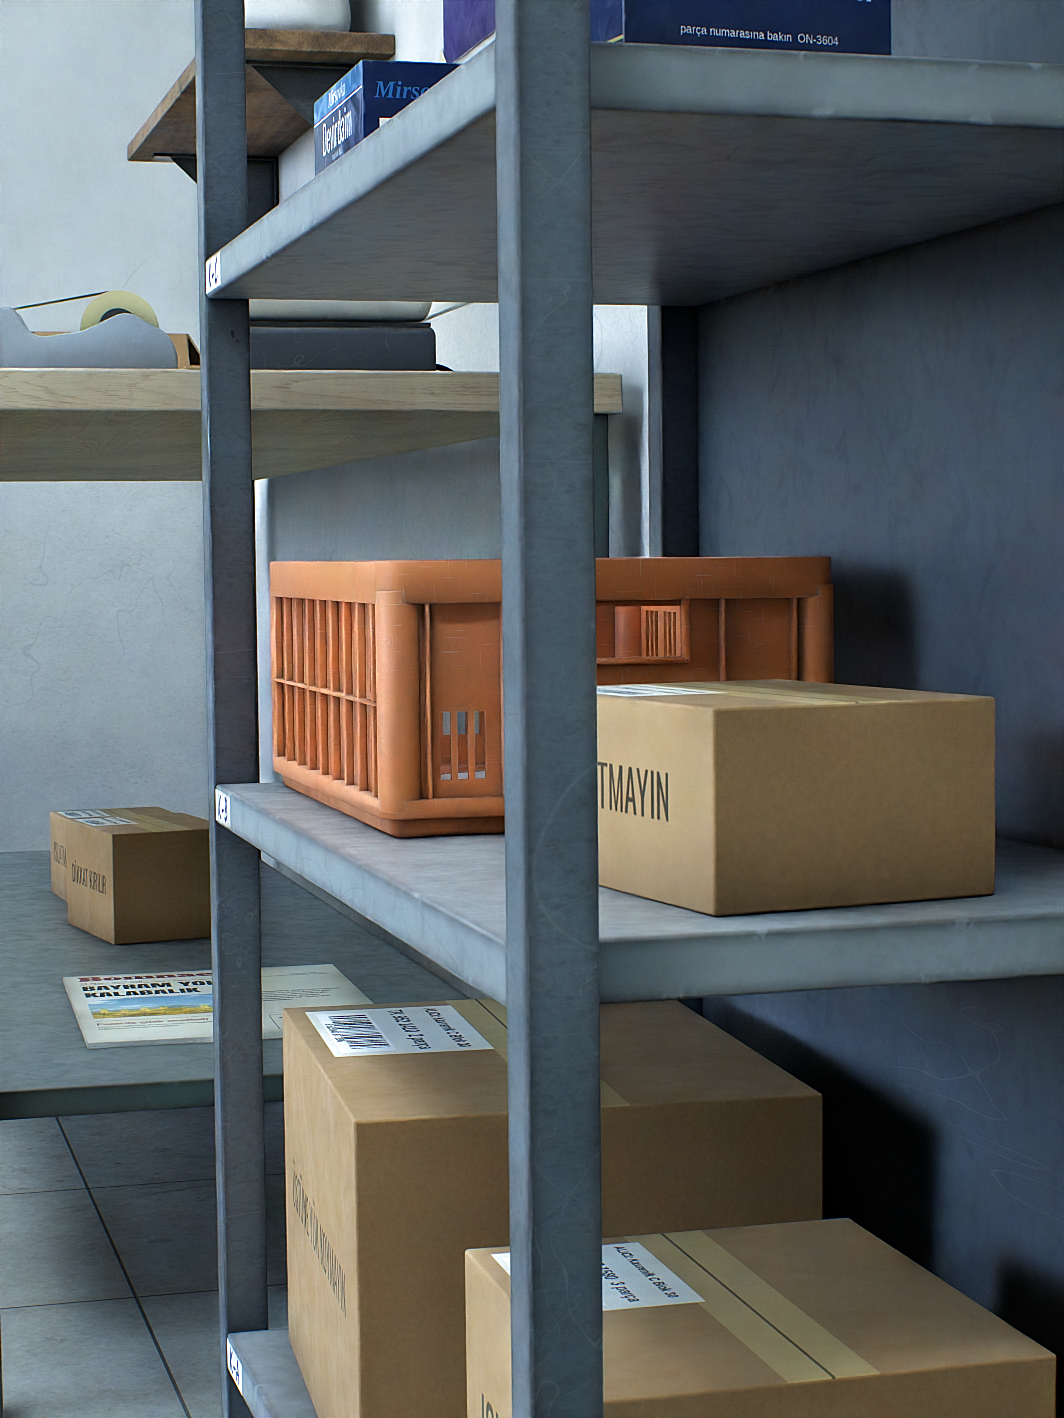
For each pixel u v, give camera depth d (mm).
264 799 1817
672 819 1239
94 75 4377
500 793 1573
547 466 1086
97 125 4384
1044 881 1321
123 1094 2165
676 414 2029
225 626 1940
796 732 1216
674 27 1213
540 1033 1100
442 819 1564
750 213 1471
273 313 2372
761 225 1526
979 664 1554
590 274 1086
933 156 1264
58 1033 2399
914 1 1615
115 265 4406
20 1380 2227
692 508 2038
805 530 1820
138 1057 2280
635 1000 1149
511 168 1082
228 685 1943
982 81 1169
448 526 2897
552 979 1100
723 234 1568
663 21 1210
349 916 3504
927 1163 1647
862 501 1720
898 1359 1262
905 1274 1410
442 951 1247
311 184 1514
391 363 2392
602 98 1119
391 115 1719
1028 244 1475
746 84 1137
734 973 1161
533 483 1085
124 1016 2452
